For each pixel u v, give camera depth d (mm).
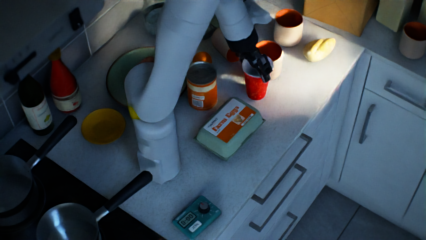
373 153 2080
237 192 1468
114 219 1424
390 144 1991
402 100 1817
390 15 1750
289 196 1914
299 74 1684
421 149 1910
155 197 1464
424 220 2152
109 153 1541
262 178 1489
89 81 1684
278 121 1590
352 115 2014
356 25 1745
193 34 1127
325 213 2421
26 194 1459
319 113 1731
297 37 1716
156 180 1480
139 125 1339
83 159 1532
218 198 1459
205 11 1095
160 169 1433
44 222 1354
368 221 2393
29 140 1569
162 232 1408
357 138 2080
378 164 2104
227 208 1442
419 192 2063
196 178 1493
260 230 1653
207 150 1541
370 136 2029
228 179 1490
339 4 1727
